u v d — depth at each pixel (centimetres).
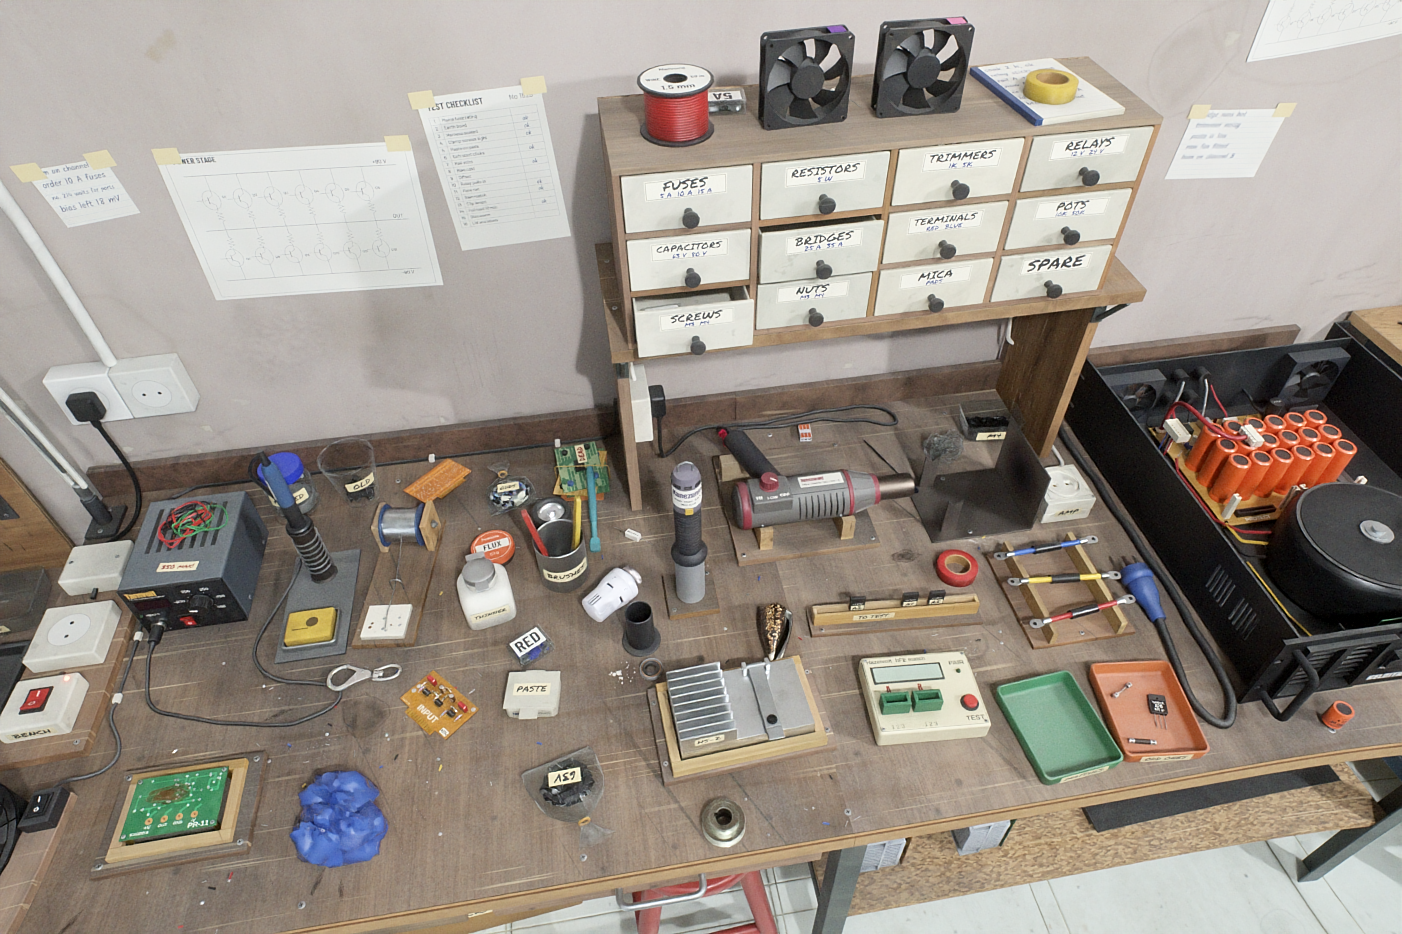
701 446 151.4
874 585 129.7
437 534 136.0
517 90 112.6
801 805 106.8
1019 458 137.0
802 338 113.4
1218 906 170.8
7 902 99.9
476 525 139.4
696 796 107.8
